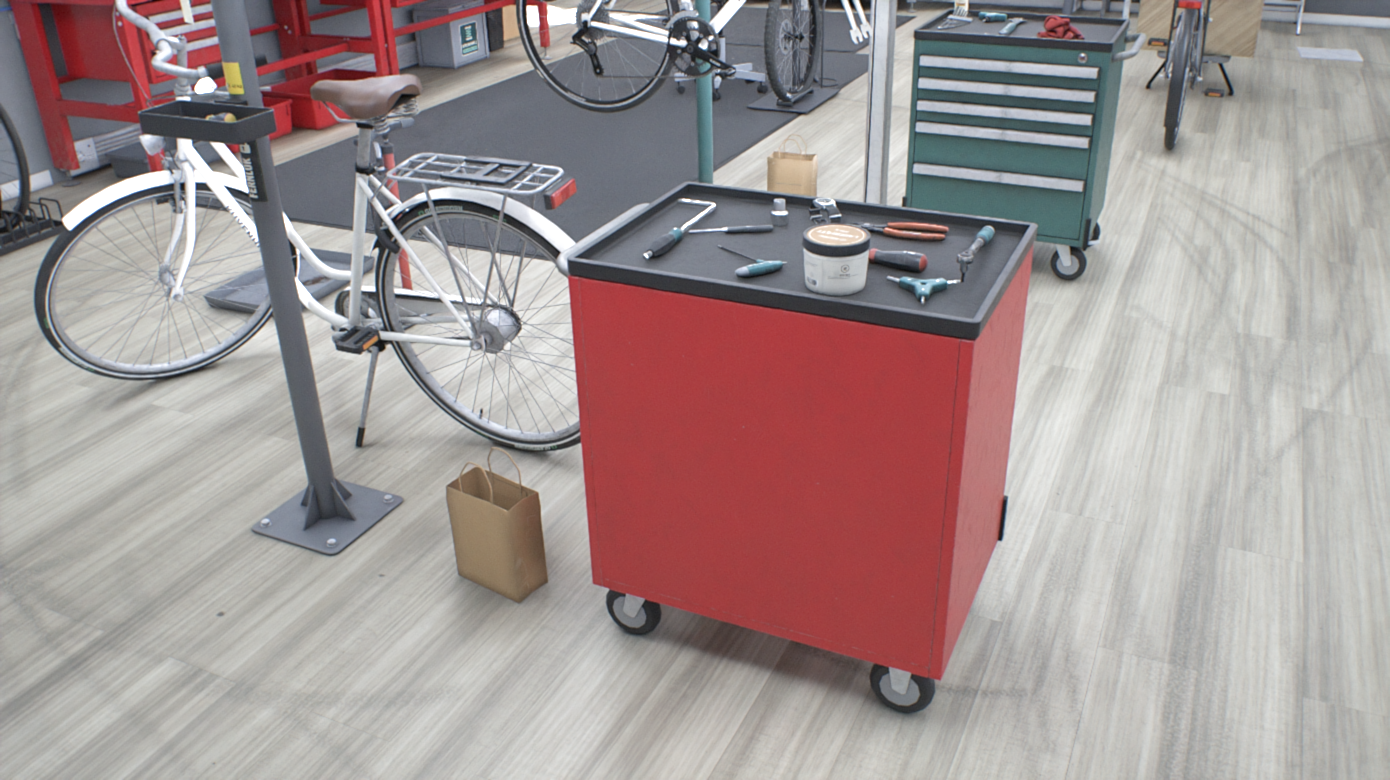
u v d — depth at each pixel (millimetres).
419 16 7204
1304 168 4972
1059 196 3708
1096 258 4043
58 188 5148
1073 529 2556
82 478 2851
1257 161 5077
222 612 2357
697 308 1813
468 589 2413
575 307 1918
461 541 2396
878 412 1751
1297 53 7209
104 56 4859
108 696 2133
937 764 1942
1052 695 2084
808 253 1766
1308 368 3238
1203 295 3726
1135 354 3345
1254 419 2981
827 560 1916
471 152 5450
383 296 2836
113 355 3507
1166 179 4858
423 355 3452
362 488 2767
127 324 3721
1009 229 2003
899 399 1725
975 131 3711
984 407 1819
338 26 6712
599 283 1875
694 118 5929
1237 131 5536
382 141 5680
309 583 2442
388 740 2022
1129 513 2606
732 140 5526
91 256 4318
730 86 6579
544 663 2199
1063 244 3768
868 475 1808
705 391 1876
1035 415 3030
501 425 3050
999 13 3968
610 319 1897
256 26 6149
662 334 1864
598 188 4885
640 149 5420
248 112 2170
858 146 5408
